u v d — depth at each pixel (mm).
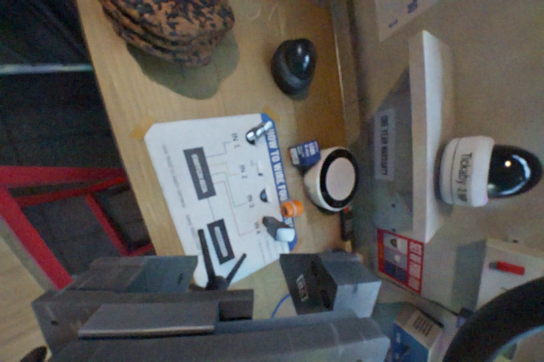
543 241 176
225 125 275
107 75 198
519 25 156
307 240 391
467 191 168
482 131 208
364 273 68
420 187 198
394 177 340
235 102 280
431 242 300
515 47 164
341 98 406
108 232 696
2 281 174
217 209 281
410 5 240
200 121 256
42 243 218
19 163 623
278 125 325
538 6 141
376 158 367
